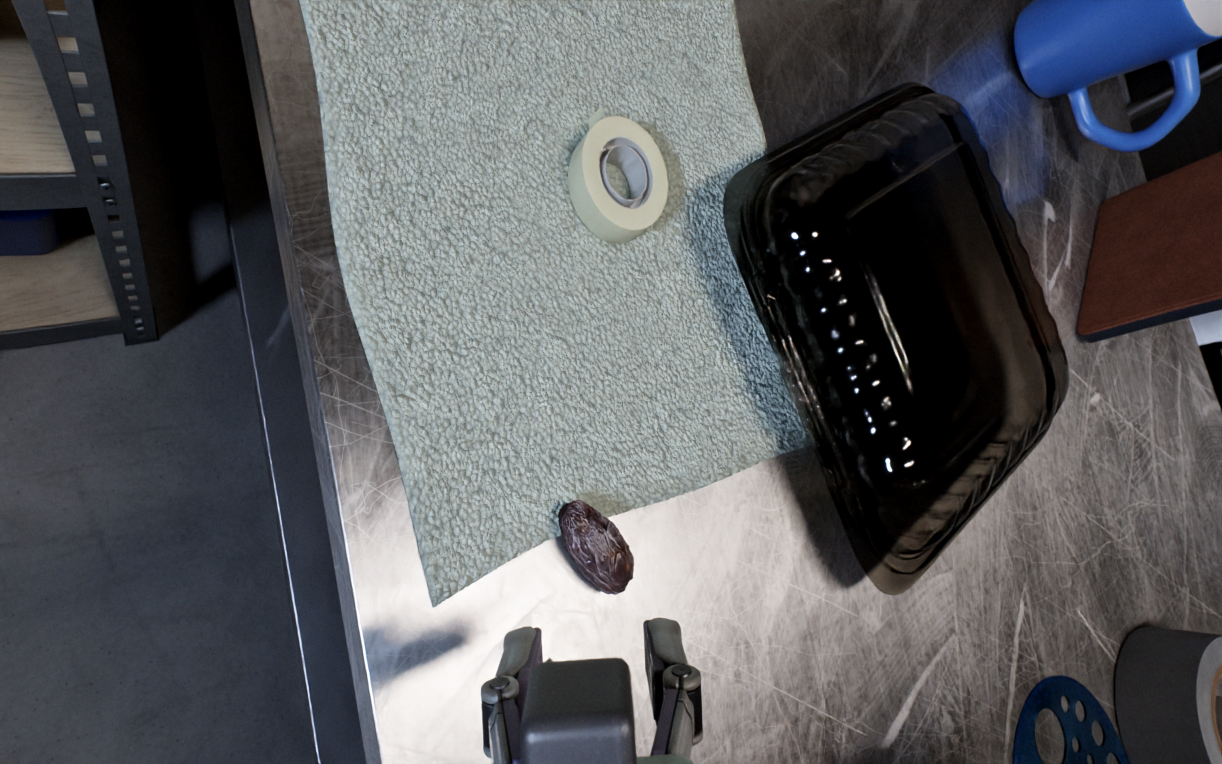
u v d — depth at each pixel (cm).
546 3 43.4
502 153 40.3
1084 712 53.9
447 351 36.8
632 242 43.2
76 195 69.3
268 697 109.6
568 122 42.6
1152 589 60.3
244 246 95.3
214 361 114.1
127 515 105.8
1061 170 65.6
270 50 35.6
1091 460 60.0
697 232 45.6
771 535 44.1
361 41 37.7
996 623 51.6
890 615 47.3
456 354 37.0
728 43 49.6
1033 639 53.0
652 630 26.1
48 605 100.5
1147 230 61.6
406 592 34.0
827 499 46.6
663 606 40.0
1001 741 49.7
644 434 41.2
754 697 41.6
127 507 105.9
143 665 103.6
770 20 52.1
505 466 37.1
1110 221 65.3
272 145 35.3
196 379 112.6
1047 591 54.6
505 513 36.7
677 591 40.5
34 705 98.4
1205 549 64.4
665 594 40.1
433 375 36.3
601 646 37.9
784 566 44.2
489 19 41.4
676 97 46.7
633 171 43.1
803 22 53.6
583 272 41.3
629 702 15.4
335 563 36.1
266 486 114.3
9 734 97.2
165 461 108.9
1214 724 52.2
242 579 110.7
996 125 62.4
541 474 37.9
